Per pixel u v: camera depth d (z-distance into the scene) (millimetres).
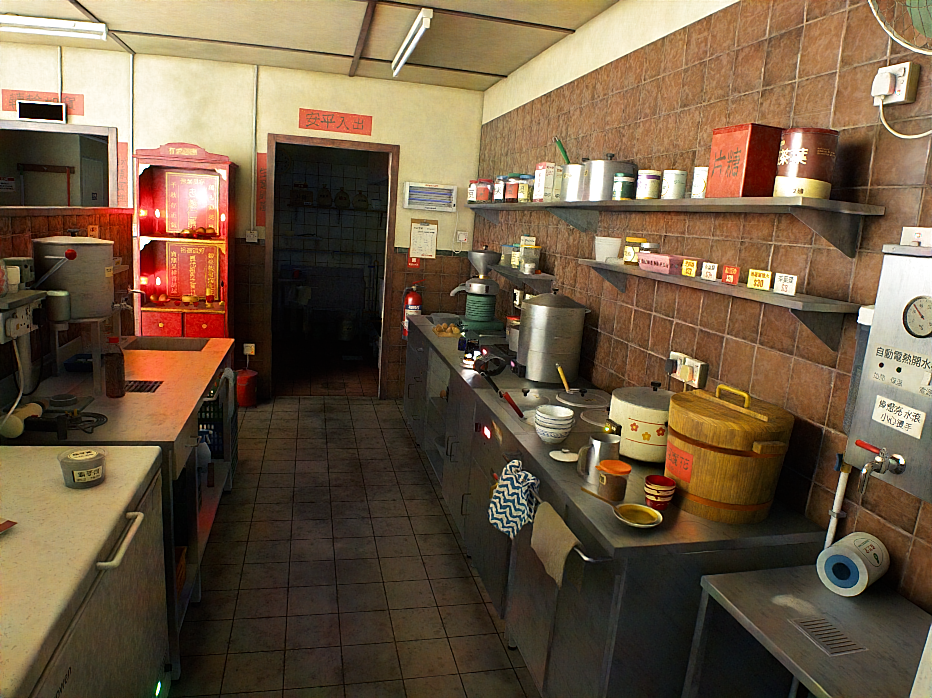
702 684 1595
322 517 3214
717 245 2078
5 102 4264
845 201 1561
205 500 2885
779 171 1529
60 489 1451
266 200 4810
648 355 2492
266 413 4766
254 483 3543
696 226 2195
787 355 1756
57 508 1361
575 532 1779
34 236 2204
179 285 4773
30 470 1535
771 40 1828
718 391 1708
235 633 2270
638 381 2564
